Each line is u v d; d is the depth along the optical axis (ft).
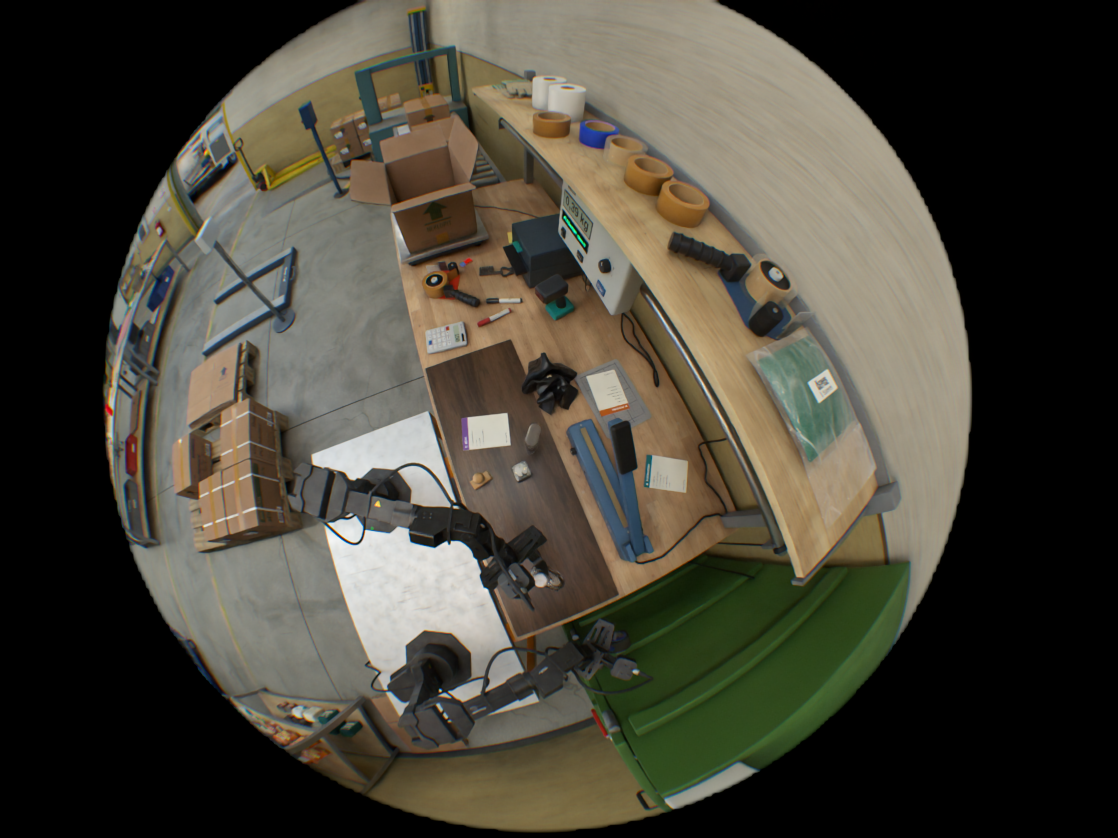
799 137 1.017
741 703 0.937
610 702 1.550
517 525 2.806
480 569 2.753
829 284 1.364
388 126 6.283
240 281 7.394
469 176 3.125
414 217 3.276
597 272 2.379
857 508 1.102
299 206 9.197
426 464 3.109
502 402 3.256
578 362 3.470
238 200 10.312
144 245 5.652
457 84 6.330
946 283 0.410
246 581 4.511
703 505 2.909
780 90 0.870
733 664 1.293
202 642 3.177
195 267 8.383
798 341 1.360
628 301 2.318
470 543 1.615
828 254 1.283
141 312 7.764
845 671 0.590
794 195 1.316
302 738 1.732
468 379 3.342
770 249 1.707
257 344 6.756
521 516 2.838
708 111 1.518
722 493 2.955
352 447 3.137
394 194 3.929
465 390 3.294
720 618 2.025
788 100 0.880
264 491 4.491
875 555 1.235
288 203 9.390
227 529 3.836
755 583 2.243
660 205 1.752
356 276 7.589
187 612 3.474
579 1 1.479
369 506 1.632
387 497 1.792
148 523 4.188
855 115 0.433
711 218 1.832
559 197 4.525
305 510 1.549
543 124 2.069
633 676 1.787
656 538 2.788
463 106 6.684
